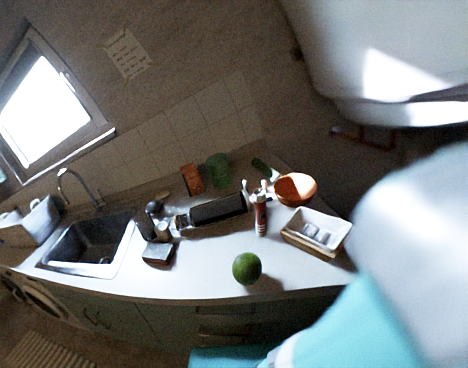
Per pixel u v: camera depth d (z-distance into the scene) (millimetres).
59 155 1242
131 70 600
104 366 722
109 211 927
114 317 621
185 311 333
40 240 1086
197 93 473
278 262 136
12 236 1205
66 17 612
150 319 461
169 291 320
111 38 568
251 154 400
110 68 651
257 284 151
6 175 1619
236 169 433
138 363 619
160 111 616
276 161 272
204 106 477
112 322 669
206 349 182
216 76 391
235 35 256
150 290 363
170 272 366
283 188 199
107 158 899
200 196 506
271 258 156
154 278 388
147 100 629
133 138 752
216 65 370
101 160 929
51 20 658
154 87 581
